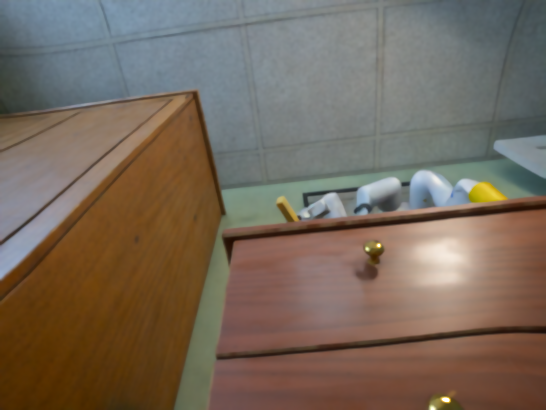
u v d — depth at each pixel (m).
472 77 1.553
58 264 0.459
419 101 1.609
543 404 0.312
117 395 0.563
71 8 1.405
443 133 1.687
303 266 0.508
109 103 1.313
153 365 0.710
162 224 0.850
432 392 0.321
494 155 1.746
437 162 1.760
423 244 0.520
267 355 0.389
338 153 1.734
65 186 0.602
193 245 1.087
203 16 1.426
